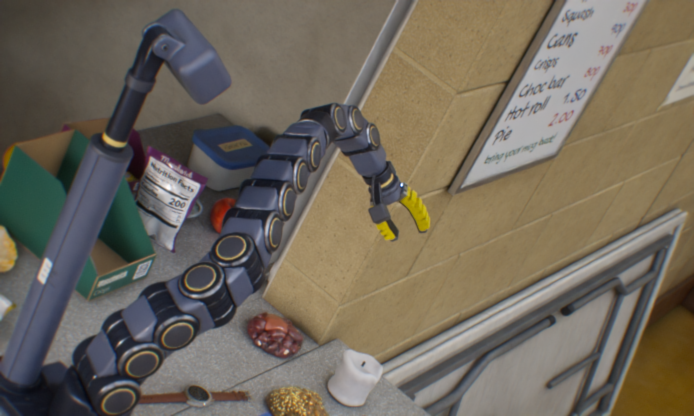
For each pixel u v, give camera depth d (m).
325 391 2.443
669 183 4.102
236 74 3.097
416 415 2.506
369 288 2.572
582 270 3.693
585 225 3.591
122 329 1.721
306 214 2.515
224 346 2.419
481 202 2.777
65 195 2.320
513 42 2.363
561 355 3.915
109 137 1.621
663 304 5.316
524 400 3.800
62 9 3.331
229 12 3.076
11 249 2.353
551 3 2.389
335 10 2.935
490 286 3.231
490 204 2.832
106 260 2.466
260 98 3.076
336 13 2.935
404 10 2.386
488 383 3.478
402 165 2.393
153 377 2.261
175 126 2.993
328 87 2.979
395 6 2.349
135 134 2.718
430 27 2.316
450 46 2.303
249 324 2.482
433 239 2.686
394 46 2.358
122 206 2.469
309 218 2.513
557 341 3.824
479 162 2.569
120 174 1.641
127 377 1.722
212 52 1.569
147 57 1.569
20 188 2.366
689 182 4.336
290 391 2.332
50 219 2.347
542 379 3.859
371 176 2.136
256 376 2.391
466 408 3.419
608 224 3.798
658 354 5.230
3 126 3.508
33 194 2.354
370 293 2.605
